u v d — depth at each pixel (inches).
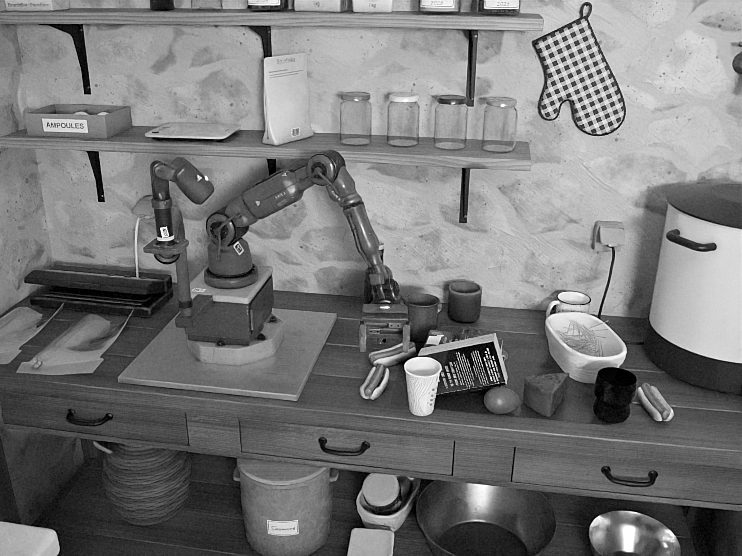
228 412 65.22
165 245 48.66
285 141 73.64
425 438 64.51
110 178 85.49
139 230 87.44
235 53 77.48
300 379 67.06
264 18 67.56
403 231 81.87
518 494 83.90
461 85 74.83
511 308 82.89
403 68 75.16
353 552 77.57
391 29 73.90
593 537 79.62
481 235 80.52
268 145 73.27
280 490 76.02
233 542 82.47
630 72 71.59
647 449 59.55
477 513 85.70
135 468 80.82
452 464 65.74
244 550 81.34
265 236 84.95
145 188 85.22
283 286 87.01
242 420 67.12
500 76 73.84
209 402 65.16
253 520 78.88
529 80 73.51
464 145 73.84
